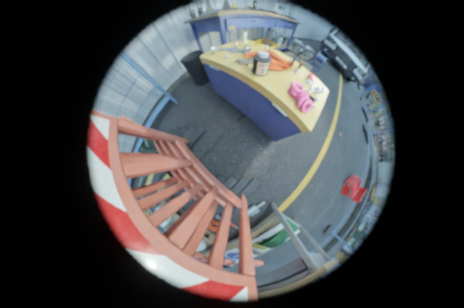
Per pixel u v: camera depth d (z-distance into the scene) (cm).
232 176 85.9
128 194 7.4
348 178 81.0
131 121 20.6
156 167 24.4
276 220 61.8
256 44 37.7
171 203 24.2
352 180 69.9
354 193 55.6
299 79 34.8
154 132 36.1
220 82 57.6
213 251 16.6
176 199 28.2
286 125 46.4
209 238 69.1
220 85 62.5
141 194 20.4
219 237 25.2
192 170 59.7
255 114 65.9
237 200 59.3
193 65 56.0
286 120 42.8
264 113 54.8
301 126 36.1
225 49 36.5
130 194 8.0
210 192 44.2
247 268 10.1
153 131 35.6
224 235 28.0
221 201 55.9
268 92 35.3
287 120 42.1
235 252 55.9
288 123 43.4
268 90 34.2
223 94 75.7
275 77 34.5
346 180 80.6
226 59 35.7
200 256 13.9
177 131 86.9
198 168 57.3
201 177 62.5
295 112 33.2
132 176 12.3
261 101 46.0
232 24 21.5
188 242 17.4
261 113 57.8
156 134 37.6
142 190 22.4
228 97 74.2
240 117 90.2
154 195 23.7
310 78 32.9
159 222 13.2
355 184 58.5
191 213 22.7
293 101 33.6
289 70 35.3
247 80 37.3
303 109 30.2
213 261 11.8
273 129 63.4
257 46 37.3
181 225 15.4
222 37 32.7
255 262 13.7
